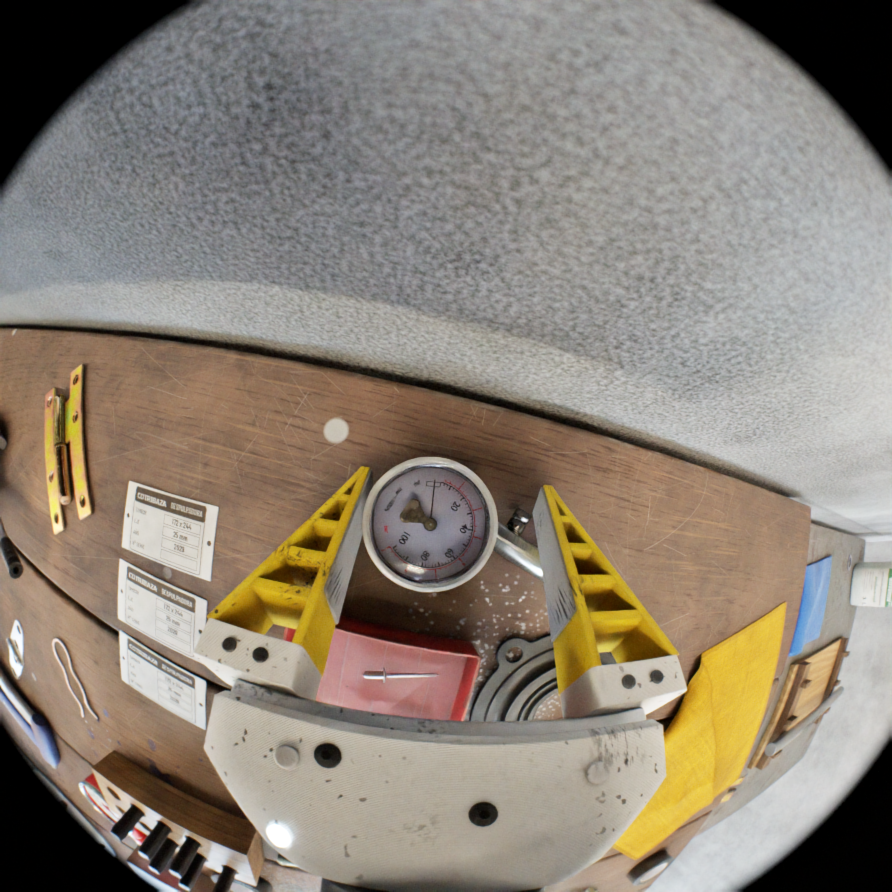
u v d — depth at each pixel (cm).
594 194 6.0
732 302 7.5
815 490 21.1
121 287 11.5
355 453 16.5
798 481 20.4
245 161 5.8
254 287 12.2
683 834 14.1
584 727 6.6
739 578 19.1
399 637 14.1
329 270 10.9
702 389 13.1
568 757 5.1
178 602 13.5
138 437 14.5
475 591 16.3
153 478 14.4
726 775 16.0
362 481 13.5
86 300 12.3
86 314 14.2
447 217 7.9
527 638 16.2
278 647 7.1
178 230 8.1
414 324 14.0
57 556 11.8
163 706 11.8
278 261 10.4
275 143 5.3
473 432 17.6
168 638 12.9
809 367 8.1
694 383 12.8
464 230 8.3
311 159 6.0
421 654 15.2
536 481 17.7
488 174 6.2
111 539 13.2
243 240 9.2
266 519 15.3
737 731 16.9
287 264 10.6
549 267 9.0
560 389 17.3
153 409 15.0
